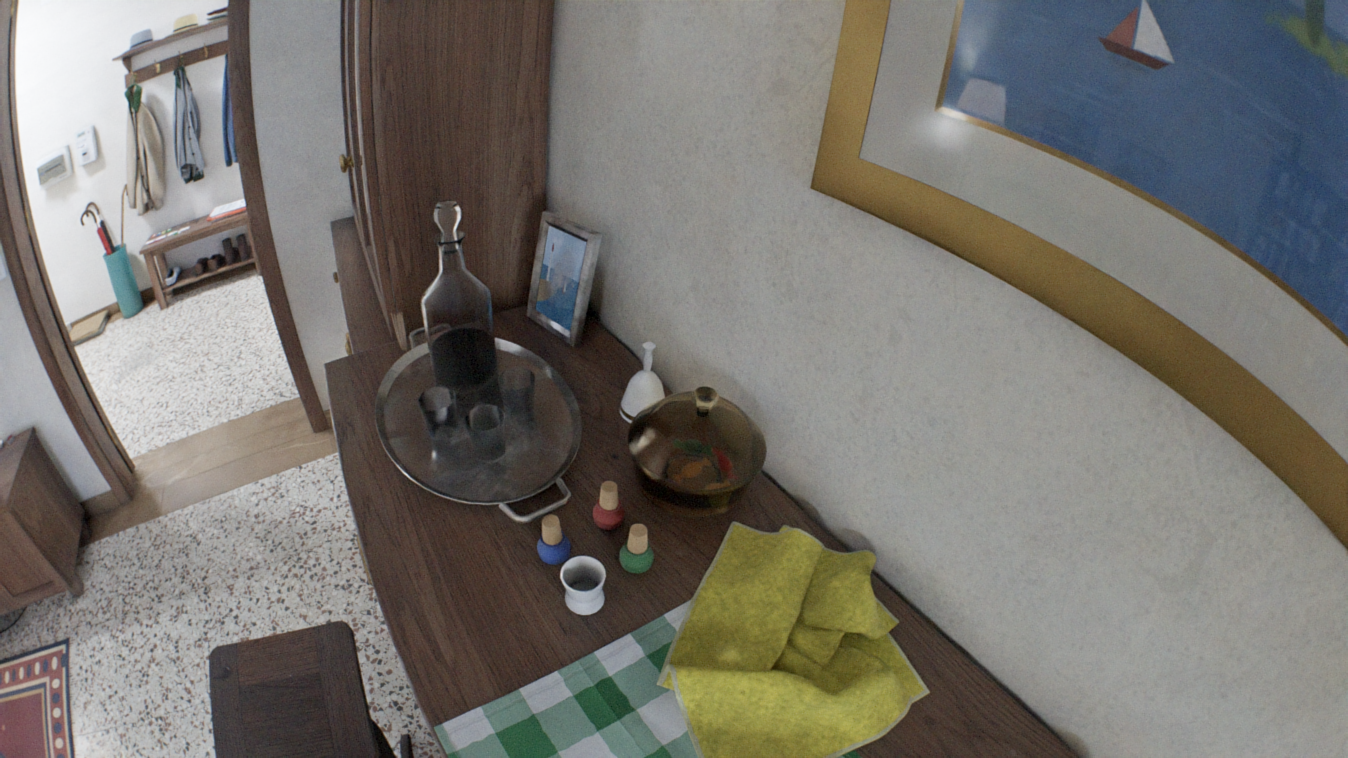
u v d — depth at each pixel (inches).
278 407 67.70
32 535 23.05
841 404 19.75
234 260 96.37
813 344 20.05
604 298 32.95
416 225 30.20
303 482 57.50
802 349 20.61
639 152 25.34
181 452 55.37
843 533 21.58
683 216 24.12
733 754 13.63
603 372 29.40
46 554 25.03
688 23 19.51
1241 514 8.01
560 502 20.38
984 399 14.67
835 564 19.81
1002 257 12.00
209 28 64.60
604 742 13.63
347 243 46.75
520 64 28.28
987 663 16.47
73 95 44.84
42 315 27.37
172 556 42.07
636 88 23.87
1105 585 12.04
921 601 18.77
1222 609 8.45
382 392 24.95
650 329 29.51
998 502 15.03
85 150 54.57
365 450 22.02
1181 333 8.47
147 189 72.57
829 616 17.31
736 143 19.91
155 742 23.68
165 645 32.97
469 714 13.54
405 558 17.90
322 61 41.19
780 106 17.50
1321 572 5.45
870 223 16.27
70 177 54.92
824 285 18.72
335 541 51.74
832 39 14.68
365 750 22.02
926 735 14.23
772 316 21.43
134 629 32.15
